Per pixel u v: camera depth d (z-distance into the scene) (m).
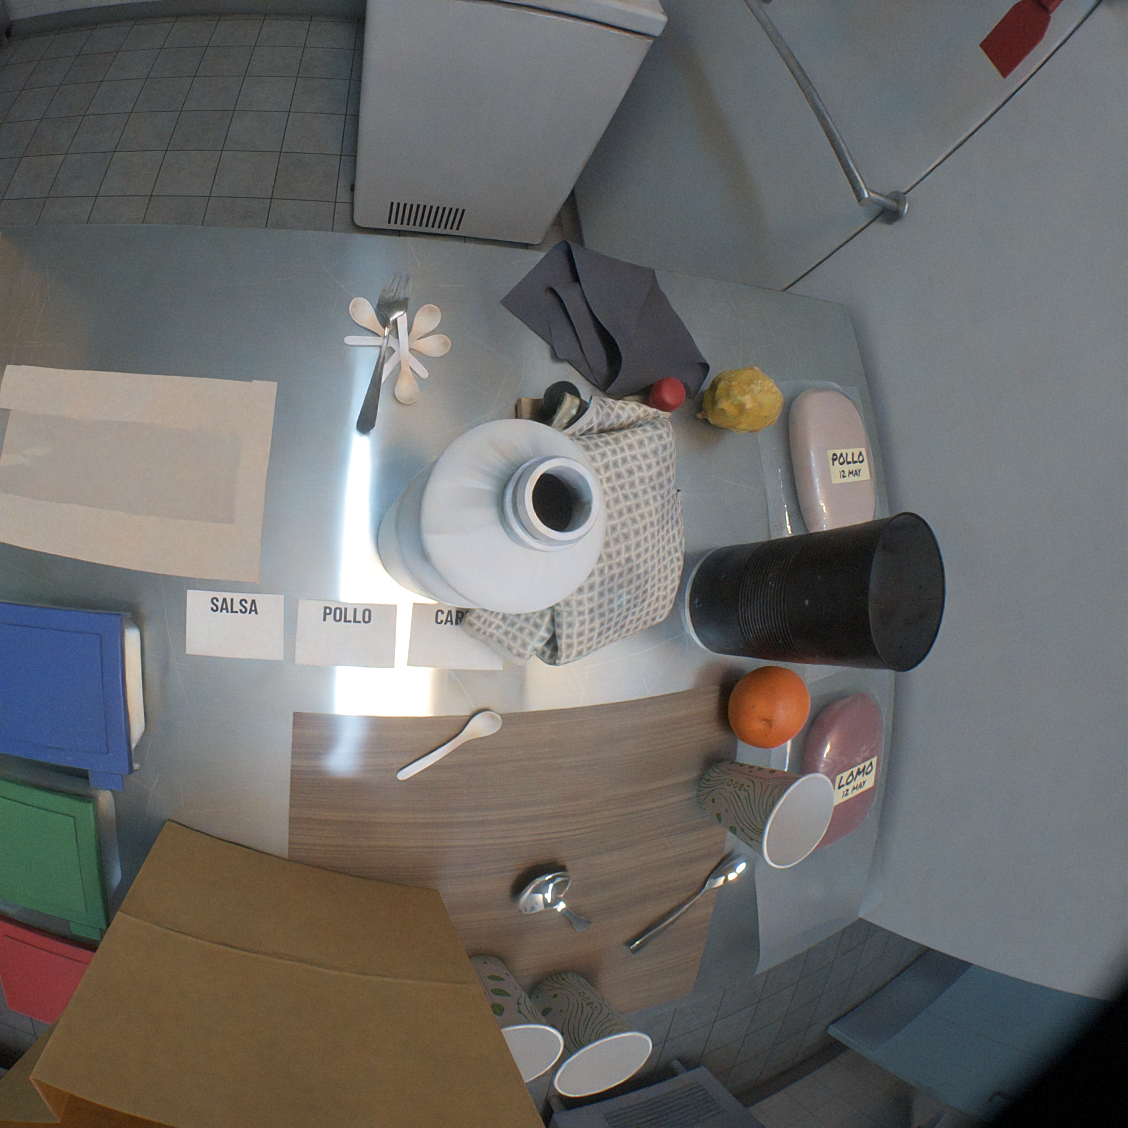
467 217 1.452
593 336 0.470
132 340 0.442
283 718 0.345
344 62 1.852
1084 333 0.203
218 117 1.707
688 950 0.260
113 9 1.853
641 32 0.835
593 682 0.367
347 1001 0.157
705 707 0.358
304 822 0.314
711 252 0.870
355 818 0.318
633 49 0.874
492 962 0.259
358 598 0.382
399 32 0.905
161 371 0.434
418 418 0.436
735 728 0.325
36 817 0.244
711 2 0.780
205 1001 0.135
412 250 0.494
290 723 0.344
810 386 0.480
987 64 0.269
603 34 0.855
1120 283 0.157
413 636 0.374
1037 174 0.239
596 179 1.389
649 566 0.350
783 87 0.632
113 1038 0.093
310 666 0.361
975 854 0.161
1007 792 0.166
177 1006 0.126
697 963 0.252
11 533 0.370
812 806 0.246
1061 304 0.229
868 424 0.470
